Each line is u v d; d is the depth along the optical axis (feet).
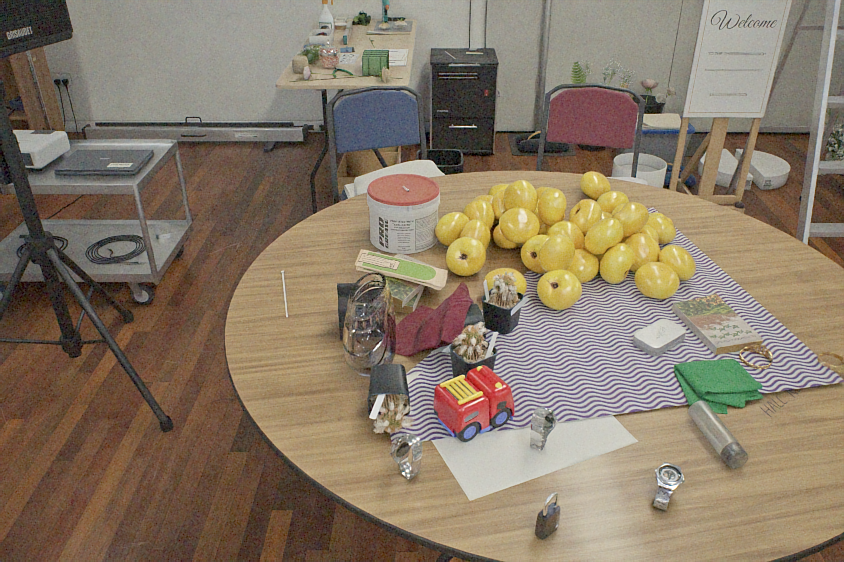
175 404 8.030
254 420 4.207
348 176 13.252
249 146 15.149
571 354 4.757
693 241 6.161
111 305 8.998
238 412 7.911
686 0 14.263
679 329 4.874
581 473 3.865
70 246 10.235
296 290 5.440
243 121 15.809
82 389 8.260
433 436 4.093
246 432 7.636
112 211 12.408
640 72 15.024
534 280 5.585
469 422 3.963
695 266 5.449
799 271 5.734
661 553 3.426
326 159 14.477
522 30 14.630
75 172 9.170
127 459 7.298
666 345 4.744
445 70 13.692
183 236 10.407
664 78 15.079
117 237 10.459
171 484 7.005
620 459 3.955
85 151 9.694
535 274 5.664
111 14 14.707
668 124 13.506
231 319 5.101
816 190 13.061
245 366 4.641
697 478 3.837
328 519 6.630
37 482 7.029
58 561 6.237
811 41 14.622
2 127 6.626
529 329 5.010
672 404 4.320
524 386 4.474
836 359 4.743
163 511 6.716
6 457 7.324
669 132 13.382
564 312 5.193
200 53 15.090
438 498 3.710
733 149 14.887
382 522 3.586
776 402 4.369
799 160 14.345
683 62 14.898
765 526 3.565
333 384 4.492
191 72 15.302
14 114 13.536
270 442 4.061
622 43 14.724
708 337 4.810
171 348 8.944
